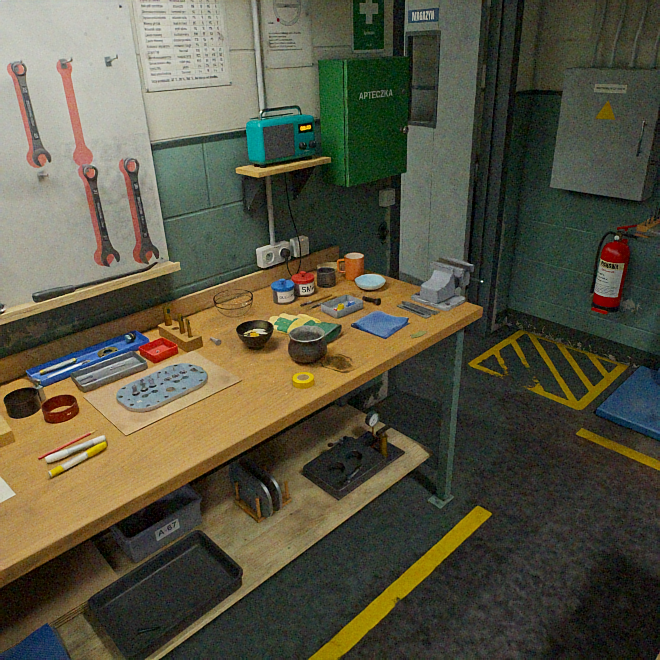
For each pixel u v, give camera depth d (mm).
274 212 2220
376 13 2263
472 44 3094
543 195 3409
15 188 1545
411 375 3361
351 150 2197
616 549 2169
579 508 2368
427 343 1856
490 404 3068
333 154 2247
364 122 2199
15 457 1359
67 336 1777
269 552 1964
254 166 2009
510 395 3139
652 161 2520
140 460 1337
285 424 1493
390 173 2394
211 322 1998
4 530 1148
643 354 3288
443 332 1905
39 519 1174
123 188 1756
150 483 1264
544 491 2465
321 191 2357
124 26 1610
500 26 2984
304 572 2126
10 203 1548
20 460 1348
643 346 3273
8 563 1072
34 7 1443
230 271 2160
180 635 1691
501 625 1904
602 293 3172
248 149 1981
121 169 1732
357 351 1778
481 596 2008
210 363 1731
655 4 2675
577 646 1825
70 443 1395
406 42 3480
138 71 1677
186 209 1950
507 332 3812
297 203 2287
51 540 1122
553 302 3598
